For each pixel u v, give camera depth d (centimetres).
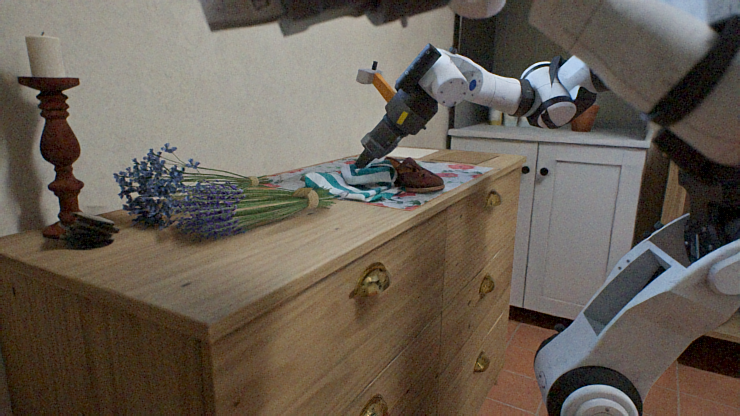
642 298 75.3
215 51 103.5
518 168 155.3
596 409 76.1
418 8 42.7
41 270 62.6
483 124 245.4
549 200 203.9
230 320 50.8
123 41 86.2
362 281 75.2
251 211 77.5
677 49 36.2
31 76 71.5
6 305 72.0
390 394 91.9
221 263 63.9
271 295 55.9
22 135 74.8
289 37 122.8
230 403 54.1
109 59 84.5
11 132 73.6
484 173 127.1
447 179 118.9
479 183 118.5
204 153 104.6
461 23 208.2
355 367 78.3
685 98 36.2
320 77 135.9
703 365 194.9
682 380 184.9
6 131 73.0
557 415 80.4
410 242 90.4
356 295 74.9
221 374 52.3
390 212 89.2
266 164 121.7
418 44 185.7
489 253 139.3
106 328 59.8
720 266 69.7
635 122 226.8
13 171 74.4
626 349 78.3
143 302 53.1
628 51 37.7
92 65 82.2
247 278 59.2
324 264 64.6
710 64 34.9
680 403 171.9
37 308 67.5
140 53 89.2
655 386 180.9
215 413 52.6
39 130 76.7
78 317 62.6
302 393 66.2
